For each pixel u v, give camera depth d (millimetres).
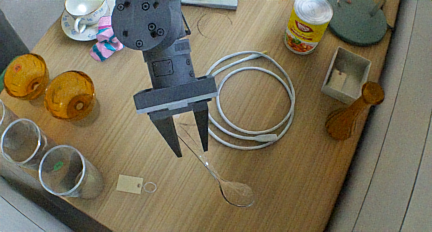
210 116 584
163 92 374
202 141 437
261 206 536
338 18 656
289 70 629
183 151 565
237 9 678
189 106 376
